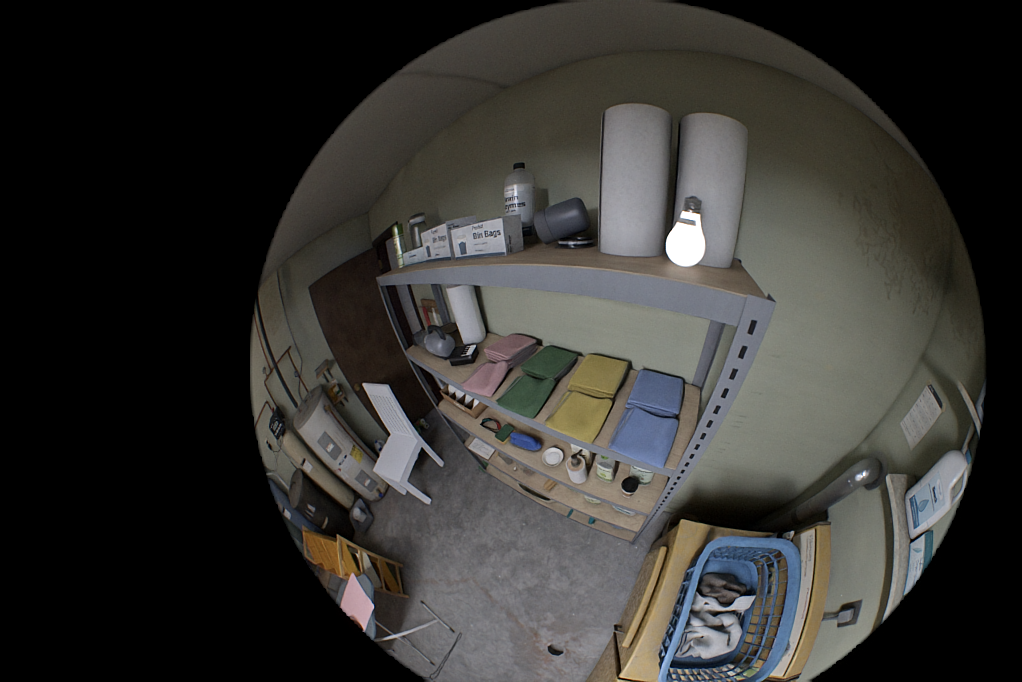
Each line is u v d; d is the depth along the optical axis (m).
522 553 1.194
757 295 0.237
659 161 0.257
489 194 0.565
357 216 0.708
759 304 0.225
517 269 0.318
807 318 0.474
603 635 0.735
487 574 0.988
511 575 1.032
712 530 0.699
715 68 0.148
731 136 0.194
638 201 0.295
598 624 0.809
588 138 0.392
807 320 0.477
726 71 0.144
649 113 0.194
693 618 0.381
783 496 0.965
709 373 0.703
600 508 1.124
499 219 0.345
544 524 1.412
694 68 0.168
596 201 0.506
